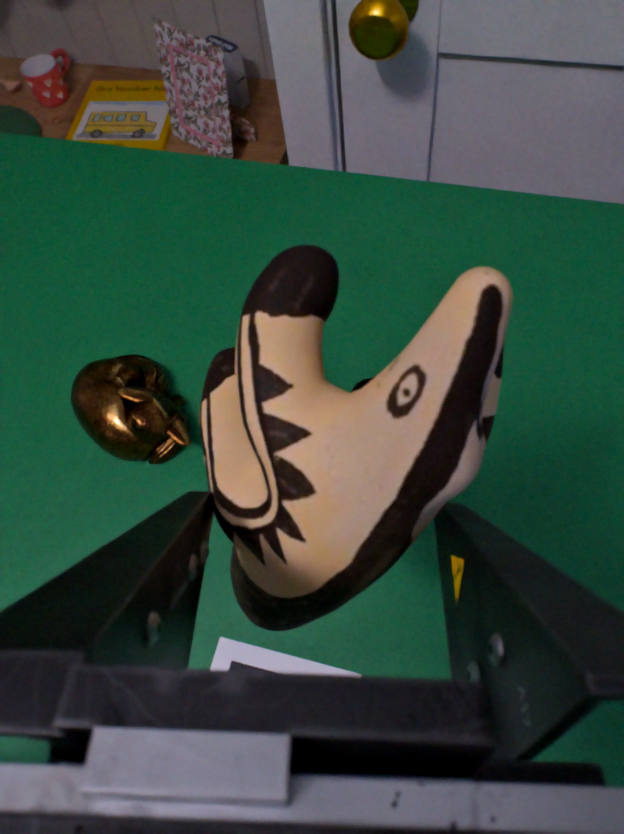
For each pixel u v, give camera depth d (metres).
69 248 0.568
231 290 0.527
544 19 0.517
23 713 0.075
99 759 0.068
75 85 1.344
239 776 0.067
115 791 0.066
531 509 0.414
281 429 0.142
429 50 0.565
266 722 0.071
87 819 0.068
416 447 0.125
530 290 0.499
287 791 0.069
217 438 0.183
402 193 0.563
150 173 0.606
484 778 0.090
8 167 0.630
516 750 0.104
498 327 0.117
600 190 0.656
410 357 0.124
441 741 0.070
